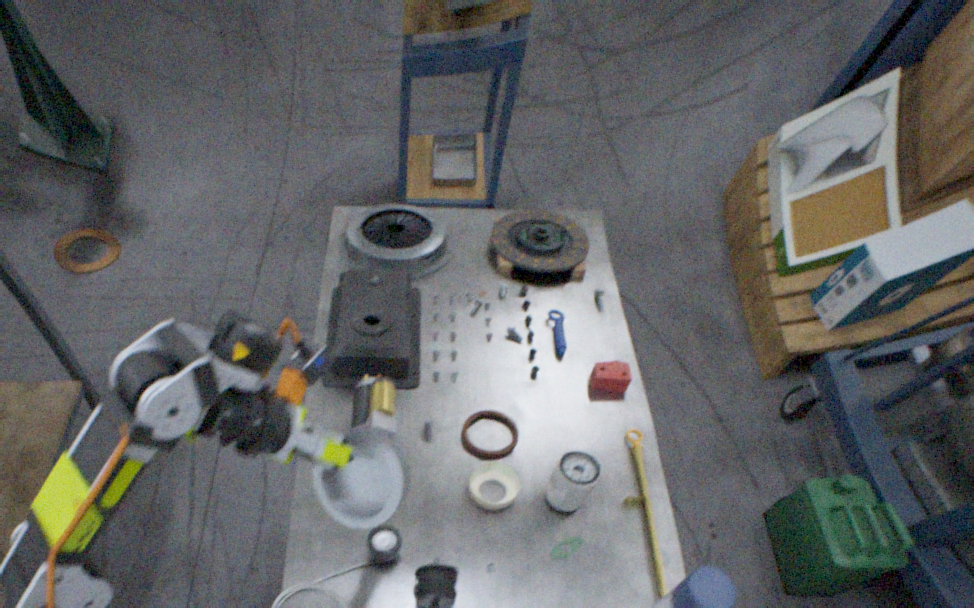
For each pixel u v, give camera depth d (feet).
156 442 1.559
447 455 3.288
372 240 3.964
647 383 7.160
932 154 7.446
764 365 7.168
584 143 9.405
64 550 1.624
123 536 6.345
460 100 10.019
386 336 3.382
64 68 10.064
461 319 3.758
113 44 10.357
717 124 9.200
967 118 7.335
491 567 2.980
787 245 7.344
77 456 1.604
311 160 9.484
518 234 3.982
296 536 3.083
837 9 9.510
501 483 3.200
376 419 2.942
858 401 6.049
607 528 3.064
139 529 6.378
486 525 3.088
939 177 7.273
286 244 8.492
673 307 7.780
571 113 9.697
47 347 7.690
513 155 9.398
